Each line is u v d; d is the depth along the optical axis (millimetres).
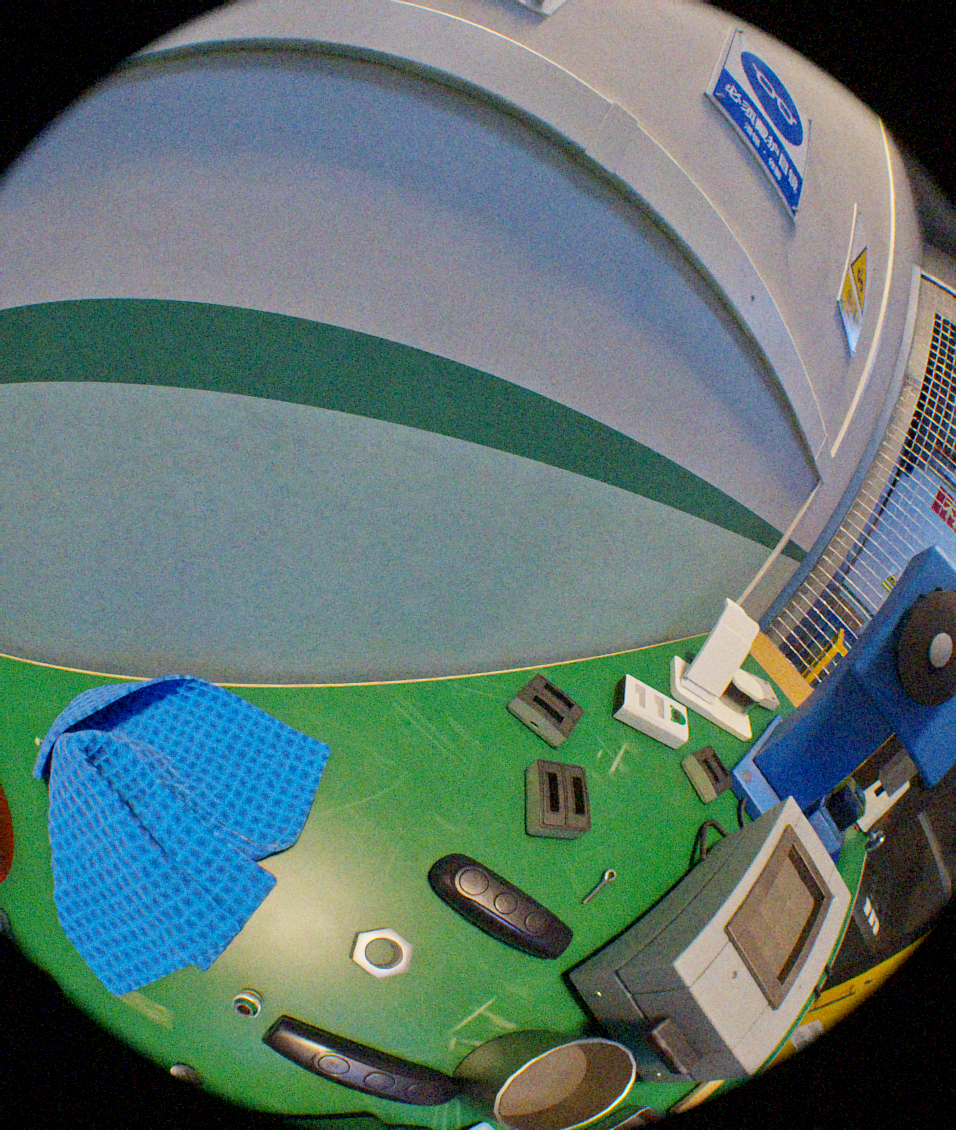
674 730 331
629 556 347
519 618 335
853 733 220
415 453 198
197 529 169
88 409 104
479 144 101
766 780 302
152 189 59
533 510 258
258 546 192
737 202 141
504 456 221
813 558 790
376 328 149
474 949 134
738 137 95
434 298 149
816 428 363
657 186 122
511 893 159
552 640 387
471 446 209
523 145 104
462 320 161
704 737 368
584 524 290
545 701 308
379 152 92
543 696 314
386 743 246
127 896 70
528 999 104
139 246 75
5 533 99
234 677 245
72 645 161
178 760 161
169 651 205
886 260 209
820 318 247
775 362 247
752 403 285
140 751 138
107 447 120
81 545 136
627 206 138
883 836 133
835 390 354
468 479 222
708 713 396
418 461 202
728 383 255
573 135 96
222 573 192
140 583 169
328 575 225
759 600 774
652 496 304
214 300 110
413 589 261
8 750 76
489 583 288
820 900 88
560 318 177
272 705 231
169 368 118
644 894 185
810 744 265
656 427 255
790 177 115
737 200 140
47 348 73
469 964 124
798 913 88
